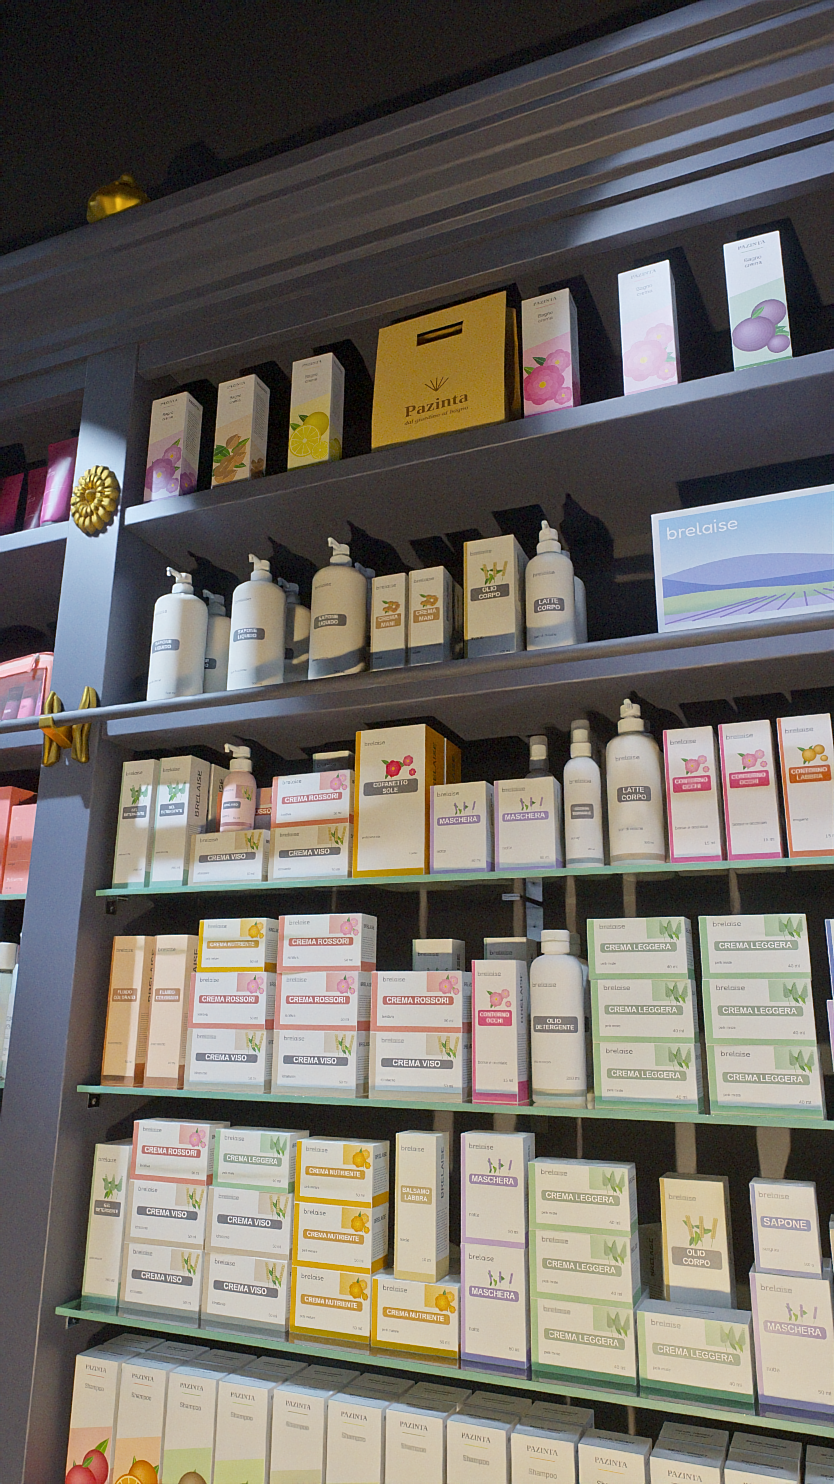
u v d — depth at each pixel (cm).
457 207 129.9
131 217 142.3
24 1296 116.0
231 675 132.0
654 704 117.0
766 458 123.4
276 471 173.7
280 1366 114.2
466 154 126.7
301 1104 141.9
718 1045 98.3
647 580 141.5
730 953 100.0
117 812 135.6
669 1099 98.8
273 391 161.9
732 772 103.7
